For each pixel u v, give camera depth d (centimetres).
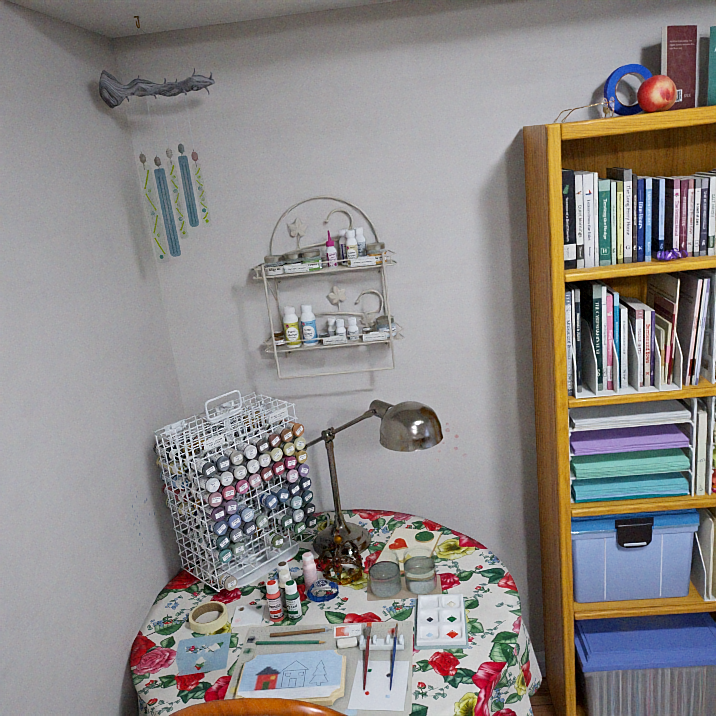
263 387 219.3
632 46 186.2
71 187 160.2
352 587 182.1
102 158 178.5
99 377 165.5
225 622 173.8
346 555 195.0
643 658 198.3
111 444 168.6
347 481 227.4
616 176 175.9
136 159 200.9
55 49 158.6
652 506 189.3
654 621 210.0
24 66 144.4
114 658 160.0
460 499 227.4
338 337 201.3
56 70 158.1
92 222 169.4
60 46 161.1
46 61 153.9
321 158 198.3
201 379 219.5
